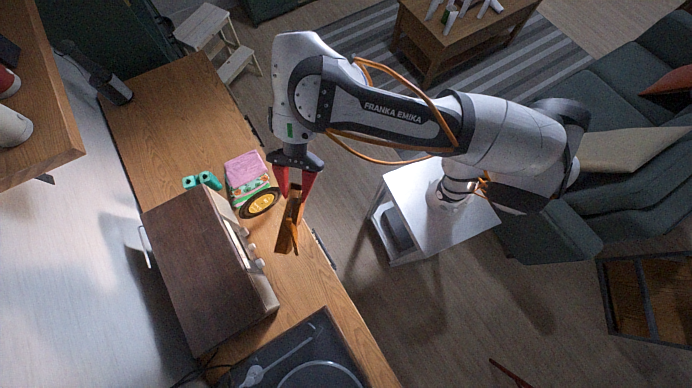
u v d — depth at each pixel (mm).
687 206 1023
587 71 1718
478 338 1568
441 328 1583
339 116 335
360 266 1697
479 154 368
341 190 1870
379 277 1676
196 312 648
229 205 911
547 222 1232
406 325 1586
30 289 476
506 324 1596
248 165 979
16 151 494
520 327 1592
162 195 953
